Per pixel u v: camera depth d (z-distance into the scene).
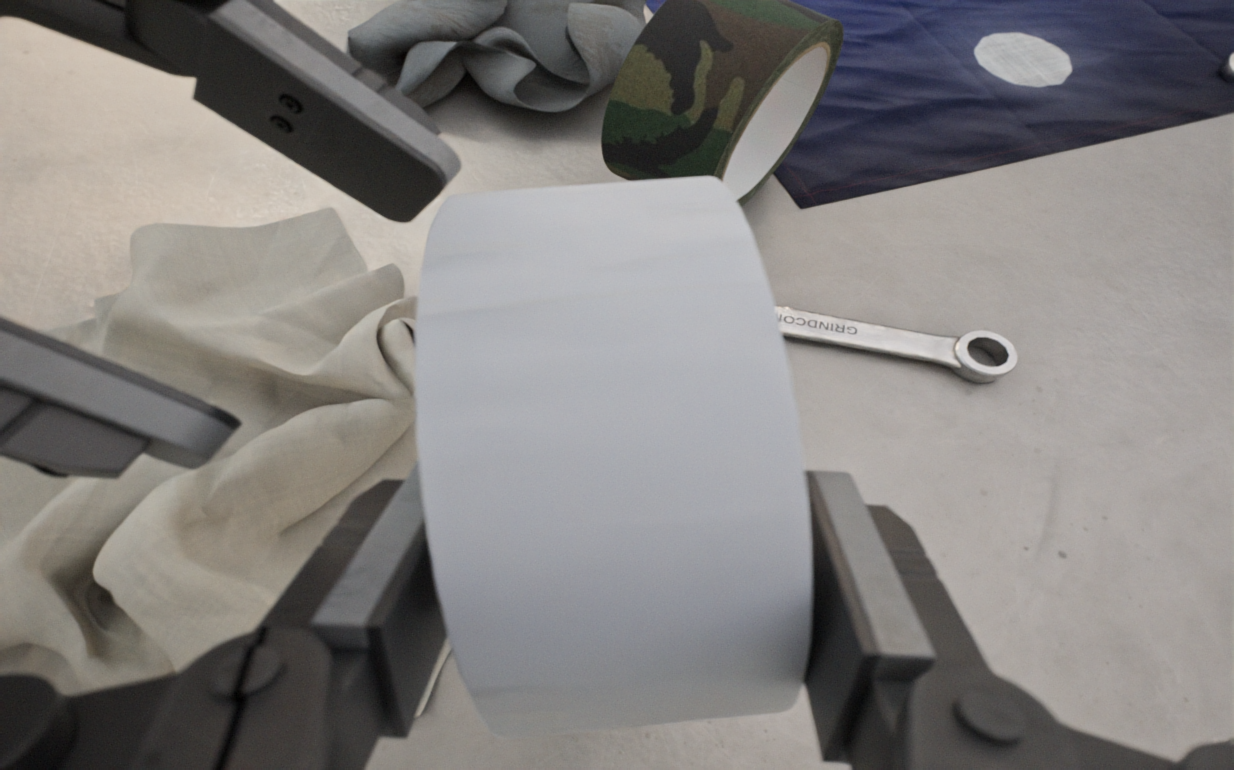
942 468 0.287
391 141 0.101
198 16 0.093
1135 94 0.422
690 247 0.081
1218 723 0.245
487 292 0.077
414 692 0.075
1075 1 0.468
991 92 0.414
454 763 0.221
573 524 0.070
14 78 0.359
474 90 0.382
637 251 0.081
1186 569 0.272
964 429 0.297
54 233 0.313
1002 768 0.052
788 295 0.326
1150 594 0.266
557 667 0.076
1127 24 0.458
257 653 0.057
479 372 0.072
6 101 0.351
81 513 0.216
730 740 0.230
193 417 0.078
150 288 0.258
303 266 0.313
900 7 0.451
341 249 0.318
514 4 0.404
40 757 0.052
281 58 0.094
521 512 0.070
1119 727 0.242
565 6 0.405
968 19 0.450
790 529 0.072
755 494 0.071
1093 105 0.414
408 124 0.104
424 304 0.076
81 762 0.054
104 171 0.333
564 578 0.071
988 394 0.307
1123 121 0.408
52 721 0.053
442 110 0.373
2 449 0.071
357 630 0.064
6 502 0.249
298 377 0.236
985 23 0.449
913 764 0.052
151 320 0.245
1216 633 0.261
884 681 0.064
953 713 0.056
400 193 0.113
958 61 0.427
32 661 0.219
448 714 0.228
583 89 0.373
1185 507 0.286
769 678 0.081
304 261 0.314
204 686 0.056
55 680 0.215
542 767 0.222
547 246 0.082
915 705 0.057
